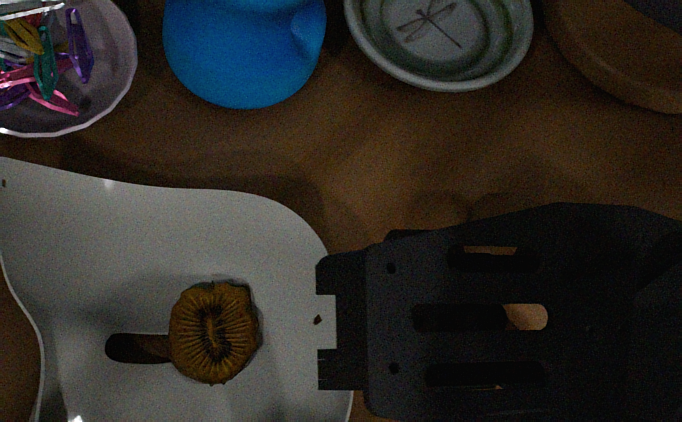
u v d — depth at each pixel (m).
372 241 0.630
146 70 0.654
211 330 0.578
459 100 0.675
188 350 0.577
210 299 0.584
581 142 0.675
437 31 0.682
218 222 0.599
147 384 0.572
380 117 0.662
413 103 0.669
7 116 0.624
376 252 0.333
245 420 0.570
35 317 0.559
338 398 0.553
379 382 0.329
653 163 0.676
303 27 0.630
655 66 0.682
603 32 0.687
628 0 0.534
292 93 0.643
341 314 0.340
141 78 0.651
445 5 0.691
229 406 0.575
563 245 0.364
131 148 0.632
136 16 0.667
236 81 0.616
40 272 0.574
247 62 0.609
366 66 0.675
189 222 0.602
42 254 0.577
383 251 0.334
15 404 0.566
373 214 0.636
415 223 0.638
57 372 0.558
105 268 0.593
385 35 0.675
